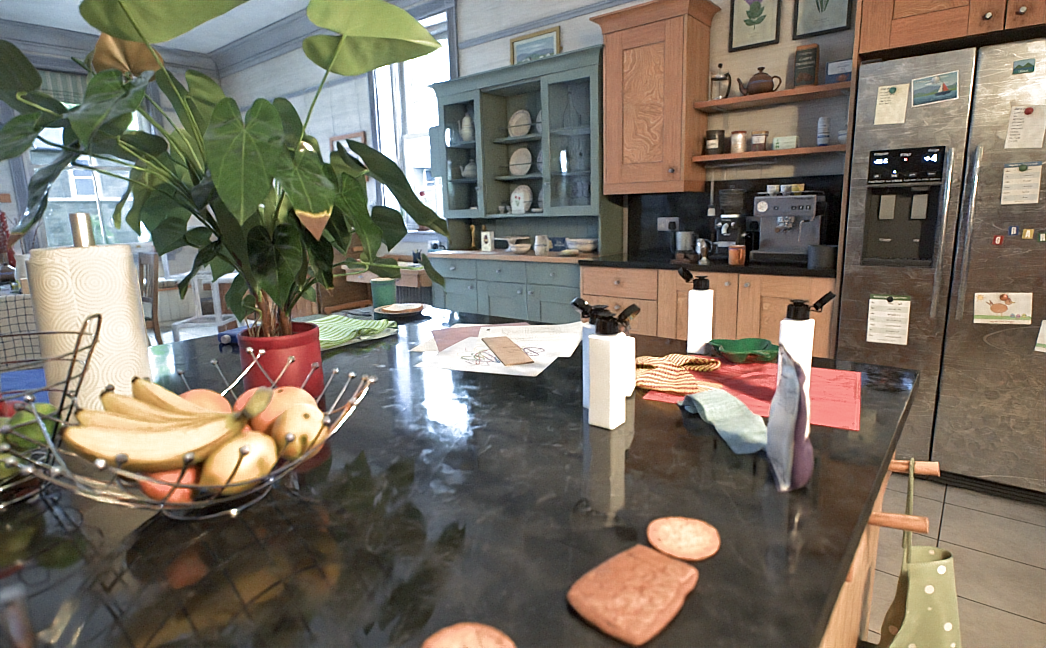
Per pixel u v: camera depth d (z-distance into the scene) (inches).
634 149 136.39
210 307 275.80
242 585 19.81
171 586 19.87
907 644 36.82
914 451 96.46
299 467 29.00
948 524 85.19
